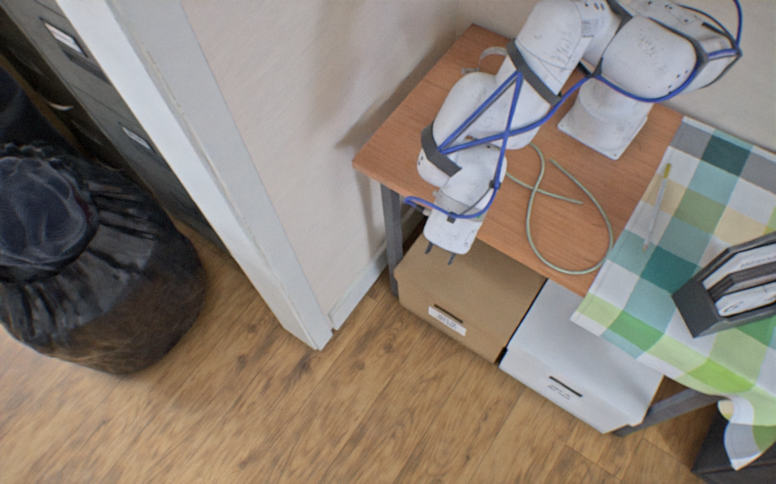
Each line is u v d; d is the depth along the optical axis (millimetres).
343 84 953
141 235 1294
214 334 1628
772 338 826
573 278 889
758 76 909
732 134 1026
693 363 834
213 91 667
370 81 1031
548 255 910
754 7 829
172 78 601
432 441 1460
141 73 600
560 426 1461
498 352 1440
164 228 1355
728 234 911
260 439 1482
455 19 1218
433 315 1526
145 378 1575
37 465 1475
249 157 802
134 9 517
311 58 832
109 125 1338
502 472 1415
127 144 1384
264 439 1482
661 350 859
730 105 982
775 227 913
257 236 941
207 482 1437
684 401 1045
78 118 1567
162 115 676
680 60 613
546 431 1457
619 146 999
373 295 1663
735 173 967
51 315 1201
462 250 787
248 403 1529
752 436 835
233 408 1524
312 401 1524
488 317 1339
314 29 801
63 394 1564
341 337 1606
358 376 1550
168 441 1490
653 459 1411
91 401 1551
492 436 1458
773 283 753
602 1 624
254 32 697
